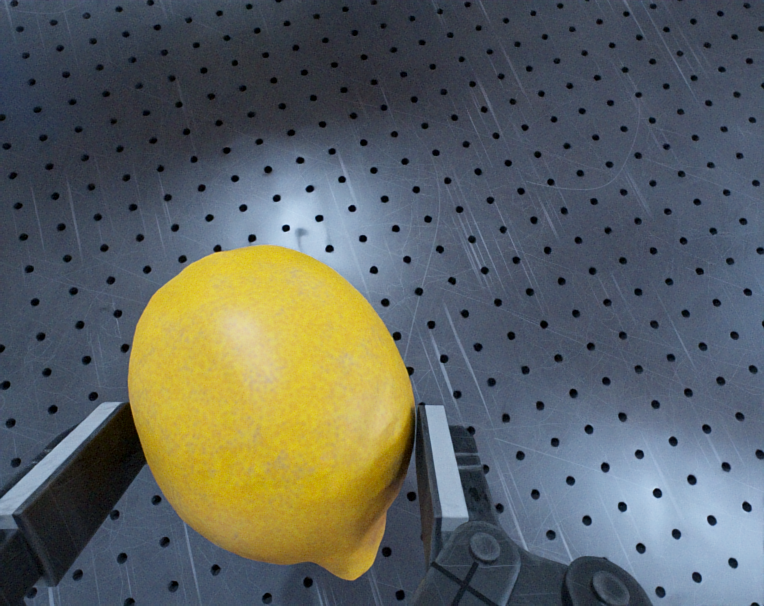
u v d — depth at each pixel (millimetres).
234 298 93
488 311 280
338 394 89
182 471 86
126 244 282
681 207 302
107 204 289
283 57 321
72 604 234
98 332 268
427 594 62
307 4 333
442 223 293
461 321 278
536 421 264
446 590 63
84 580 237
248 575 240
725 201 304
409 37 329
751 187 307
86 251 280
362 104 313
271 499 84
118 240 283
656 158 311
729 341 280
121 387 261
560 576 70
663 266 291
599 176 306
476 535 70
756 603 247
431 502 80
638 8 342
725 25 340
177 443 86
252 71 317
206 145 301
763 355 279
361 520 94
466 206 297
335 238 288
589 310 282
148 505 246
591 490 256
